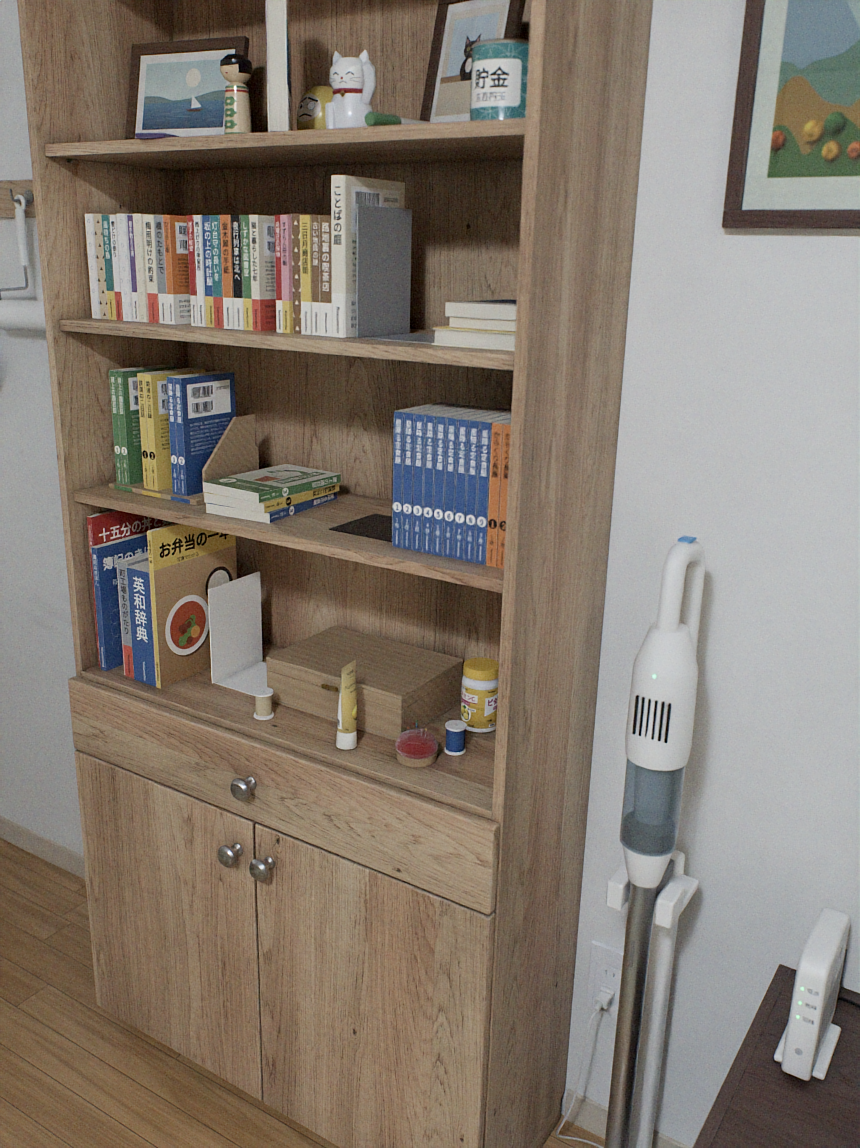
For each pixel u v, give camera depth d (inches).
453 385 57.81
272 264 53.97
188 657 64.95
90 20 57.59
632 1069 54.47
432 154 50.55
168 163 59.54
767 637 51.84
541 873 55.74
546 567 48.87
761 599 51.53
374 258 50.76
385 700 56.91
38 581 84.37
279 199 61.22
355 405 61.88
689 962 59.08
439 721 59.80
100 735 64.98
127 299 58.96
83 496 62.08
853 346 46.35
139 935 68.07
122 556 65.18
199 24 61.28
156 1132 65.22
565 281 44.98
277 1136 65.13
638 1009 53.28
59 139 57.32
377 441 61.64
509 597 46.62
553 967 60.21
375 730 57.87
